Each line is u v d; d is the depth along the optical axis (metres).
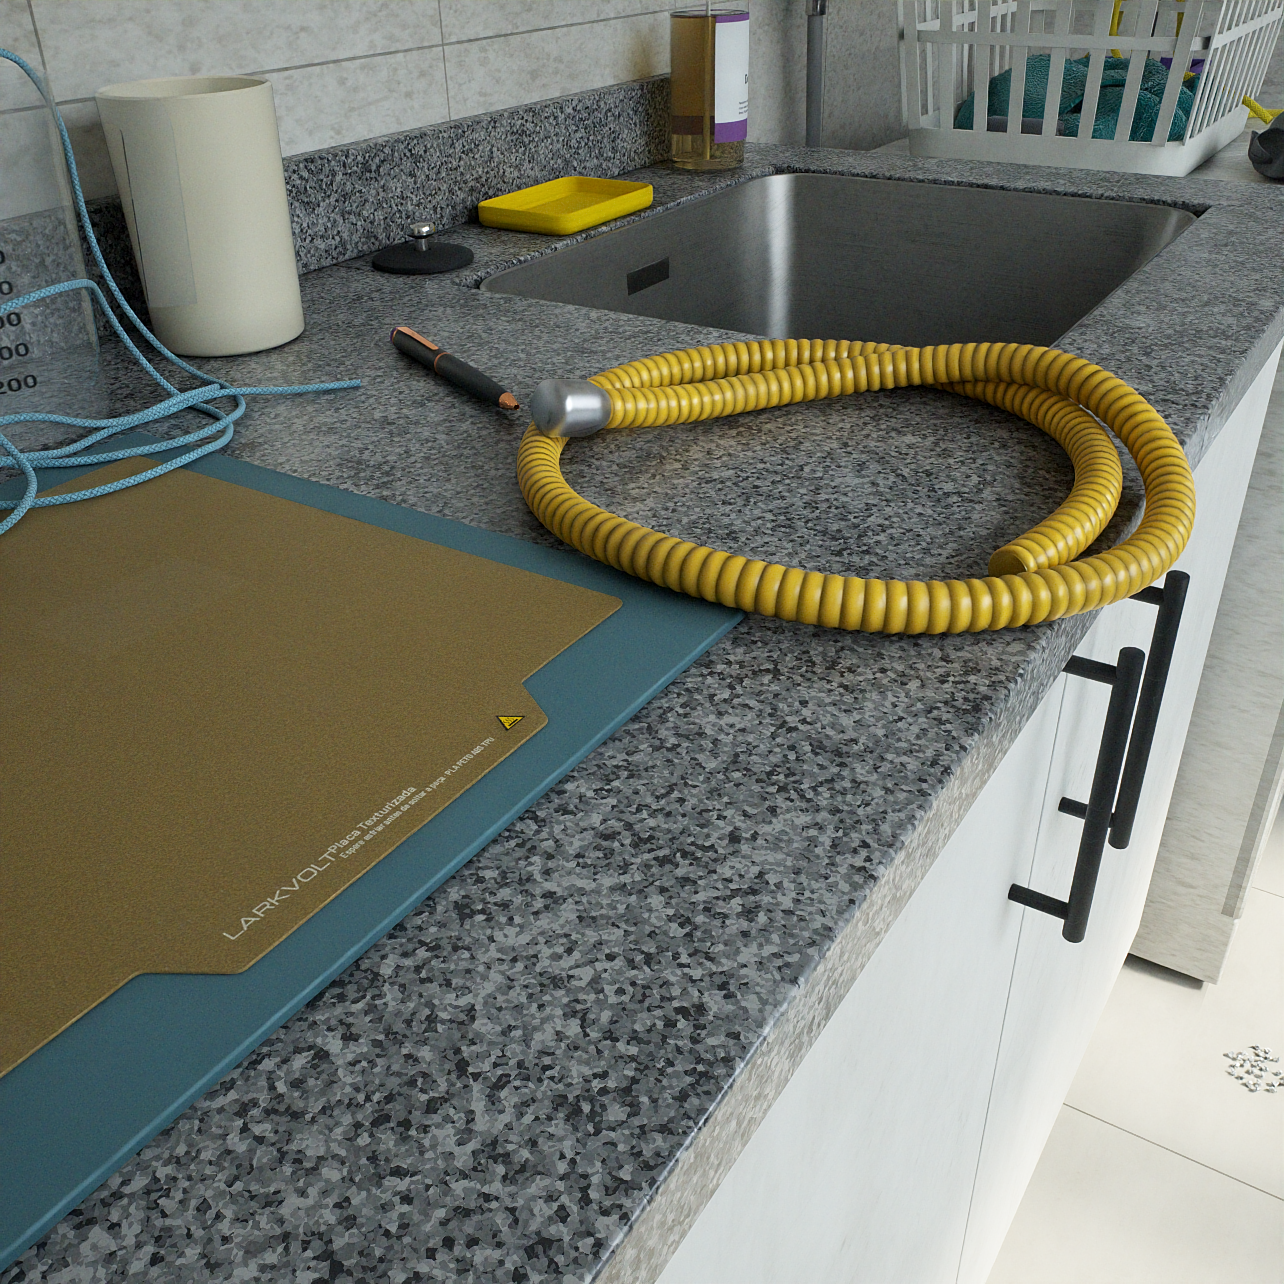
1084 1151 1.249
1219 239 0.844
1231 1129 1.267
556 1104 0.252
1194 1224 1.178
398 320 0.727
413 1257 0.225
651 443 0.555
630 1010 0.273
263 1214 0.233
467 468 0.536
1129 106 1.099
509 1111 0.251
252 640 0.405
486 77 0.948
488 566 0.445
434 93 0.907
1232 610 1.209
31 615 0.423
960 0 1.667
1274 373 1.042
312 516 0.485
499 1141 0.245
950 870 0.510
